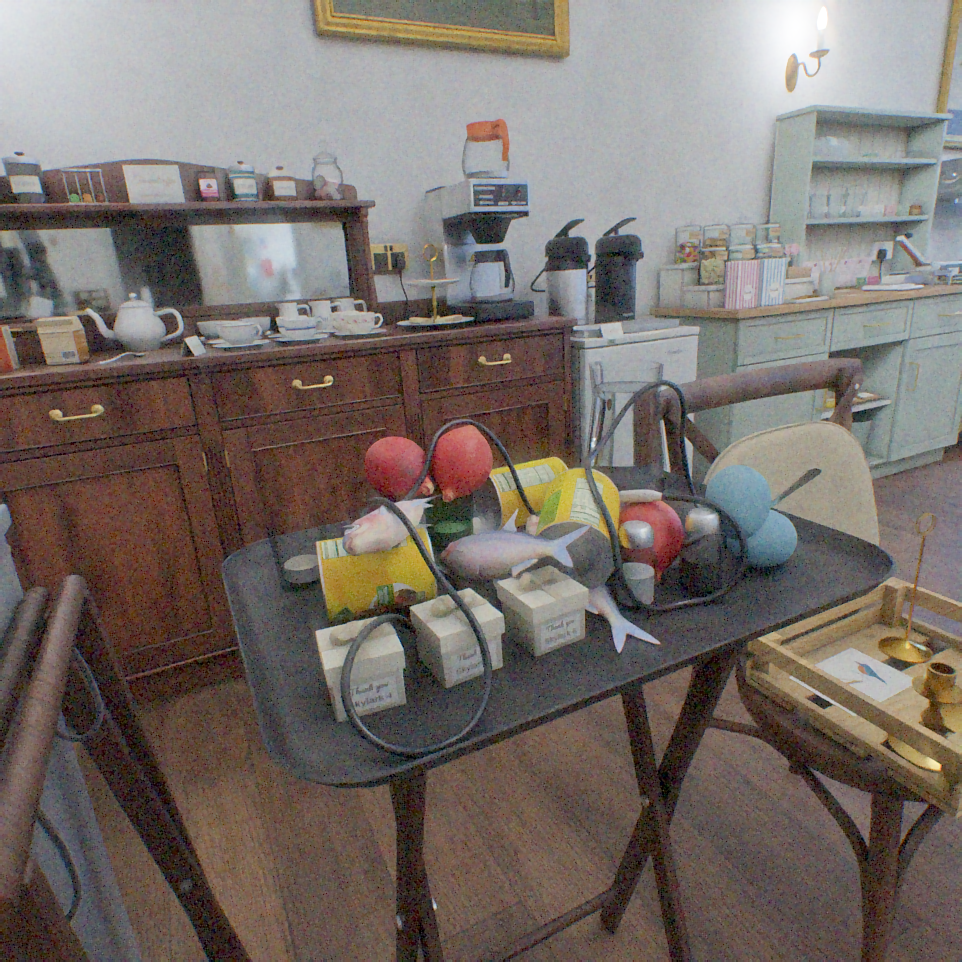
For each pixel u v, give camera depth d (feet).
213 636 5.829
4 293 5.781
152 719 5.586
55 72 5.690
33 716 1.474
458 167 7.493
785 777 4.539
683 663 1.601
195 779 4.869
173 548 5.495
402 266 7.317
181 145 6.243
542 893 3.810
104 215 5.865
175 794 4.737
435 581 1.930
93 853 2.399
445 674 1.604
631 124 8.345
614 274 7.599
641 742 2.774
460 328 6.135
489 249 7.165
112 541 5.268
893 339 9.267
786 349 8.375
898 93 10.321
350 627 1.624
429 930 2.354
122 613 5.448
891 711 2.545
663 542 2.027
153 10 5.881
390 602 1.924
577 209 8.318
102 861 2.501
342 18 6.491
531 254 8.194
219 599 5.766
